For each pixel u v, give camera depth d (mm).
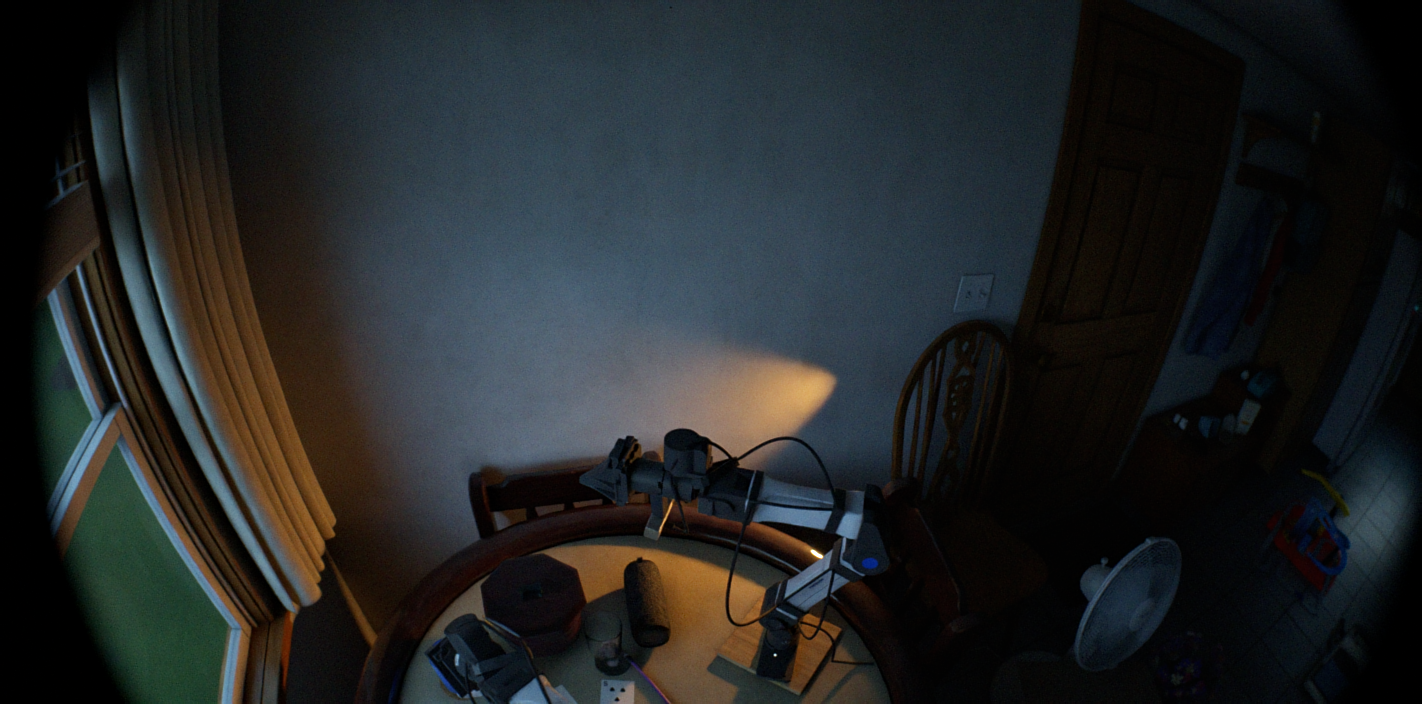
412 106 1017
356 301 1171
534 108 1105
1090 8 1305
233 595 899
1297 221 2054
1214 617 1984
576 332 1388
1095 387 2204
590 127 1162
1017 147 1492
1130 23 1362
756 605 1293
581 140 1170
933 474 2083
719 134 1253
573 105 1127
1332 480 2691
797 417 1733
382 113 1000
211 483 823
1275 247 2025
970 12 1252
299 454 1125
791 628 1159
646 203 1284
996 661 1939
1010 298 1765
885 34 1232
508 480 1463
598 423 1536
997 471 2225
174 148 628
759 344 1564
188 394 769
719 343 1525
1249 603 2011
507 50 1026
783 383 1653
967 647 1201
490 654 769
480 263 1231
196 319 742
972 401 1949
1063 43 1361
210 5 641
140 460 677
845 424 1808
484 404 1405
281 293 1094
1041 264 1715
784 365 1623
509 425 1457
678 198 1301
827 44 1211
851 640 1234
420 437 1391
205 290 763
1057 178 1568
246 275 947
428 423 1380
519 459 1517
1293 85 1746
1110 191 1692
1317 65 1388
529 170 1167
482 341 1323
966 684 1864
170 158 613
